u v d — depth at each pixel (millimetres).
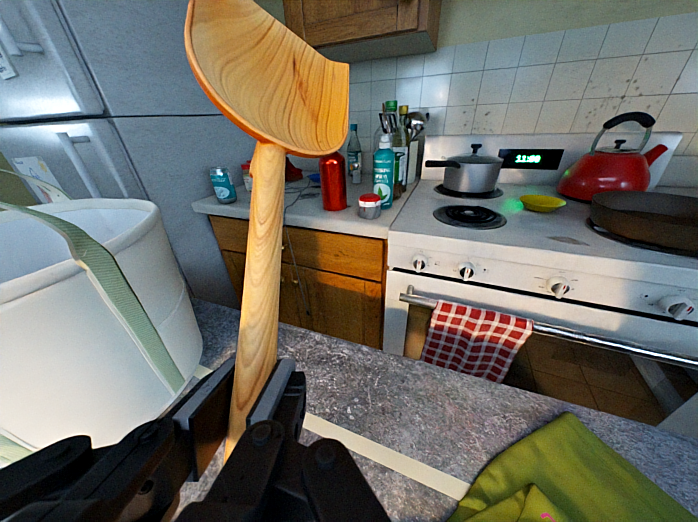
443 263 606
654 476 301
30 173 956
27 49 576
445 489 299
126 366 321
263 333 102
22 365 240
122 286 297
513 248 517
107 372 302
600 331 525
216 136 1019
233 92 117
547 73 824
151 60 770
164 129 836
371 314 859
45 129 763
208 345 508
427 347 665
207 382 90
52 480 56
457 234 576
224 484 53
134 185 782
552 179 888
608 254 472
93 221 467
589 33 749
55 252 457
